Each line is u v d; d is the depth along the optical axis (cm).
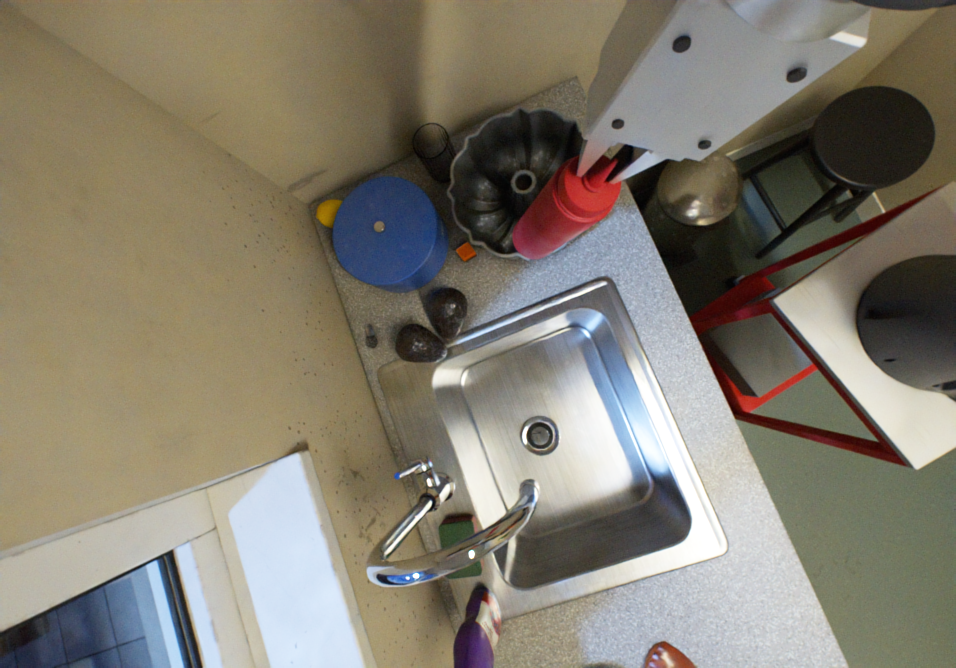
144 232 41.5
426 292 75.1
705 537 63.9
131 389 34.1
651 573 64.7
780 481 142.1
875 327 65.5
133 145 44.6
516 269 72.4
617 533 74.5
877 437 69.6
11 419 26.0
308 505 47.3
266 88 54.3
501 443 87.6
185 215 48.1
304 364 59.7
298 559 47.1
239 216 58.4
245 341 49.5
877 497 136.8
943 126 109.0
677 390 66.4
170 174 48.3
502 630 68.5
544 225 33.8
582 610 66.5
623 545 70.0
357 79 58.2
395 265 67.1
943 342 57.2
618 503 82.6
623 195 70.1
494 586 69.0
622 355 68.2
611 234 70.0
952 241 67.0
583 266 70.4
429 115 70.6
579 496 84.0
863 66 116.5
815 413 141.7
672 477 66.7
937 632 131.3
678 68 14.8
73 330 31.5
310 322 65.9
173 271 43.1
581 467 84.4
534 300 71.5
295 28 48.2
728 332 118.9
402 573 36.0
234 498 49.1
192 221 48.8
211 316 45.8
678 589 64.3
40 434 27.1
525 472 86.3
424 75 61.9
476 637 56.3
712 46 13.6
